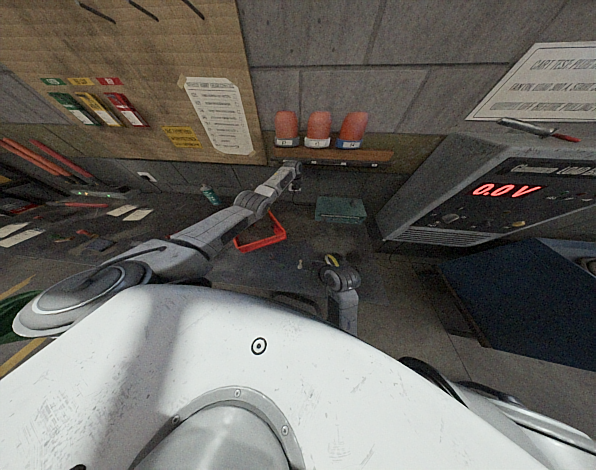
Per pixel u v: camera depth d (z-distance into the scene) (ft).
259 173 2.635
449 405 0.226
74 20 1.275
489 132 1.626
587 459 0.267
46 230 2.439
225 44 1.287
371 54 1.266
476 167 1.351
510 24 1.063
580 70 1.194
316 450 0.195
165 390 0.235
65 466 0.186
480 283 2.948
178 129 2.035
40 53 1.501
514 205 1.628
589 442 0.294
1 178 3.432
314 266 1.414
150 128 2.076
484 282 2.887
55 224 2.564
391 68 1.330
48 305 0.412
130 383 0.240
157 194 3.399
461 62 1.243
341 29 1.174
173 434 0.179
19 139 2.643
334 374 0.249
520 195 1.501
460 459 0.191
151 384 0.239
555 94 1.327
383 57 1.272
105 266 0.509
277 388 0.237
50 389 0.235
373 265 1.960
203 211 2.890
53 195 4.476
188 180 3.055
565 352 1.928
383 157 1.789
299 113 1.735
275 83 1.518
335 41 1.230
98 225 2.550
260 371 0.252
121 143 2.370
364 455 0.193
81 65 1.545
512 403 0.393
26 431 0.205
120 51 1.412
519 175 1.316
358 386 0.239
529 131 1.320
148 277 0.553
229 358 0.264
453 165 1.582
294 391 0.235
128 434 0.204
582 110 1.396
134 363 0.258
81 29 1.317
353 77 1.406
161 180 3.163
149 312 0.321
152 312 0.321
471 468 0.186
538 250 2.286
